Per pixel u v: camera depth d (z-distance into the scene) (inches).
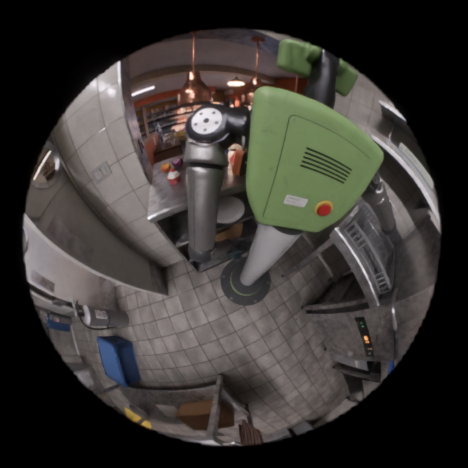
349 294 22.67
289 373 22.73
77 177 6.77
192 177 8.69
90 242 12.23
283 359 27.68
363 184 4.73
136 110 77.91
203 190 9.30
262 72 36.48
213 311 40.40
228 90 107.60
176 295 42.87
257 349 31.56
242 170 19.65
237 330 36.37
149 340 29.67
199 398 12.27
